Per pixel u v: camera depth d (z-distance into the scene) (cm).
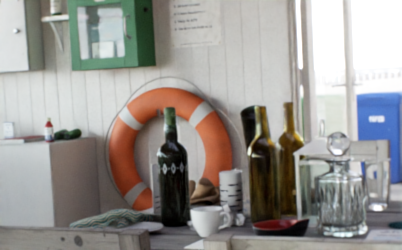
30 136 502.3
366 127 832.7
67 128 504.9
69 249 144.8
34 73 511.8
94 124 495.8
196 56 461.0
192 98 453.7
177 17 463.6
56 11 488.8
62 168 467.5
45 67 507.6
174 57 467.2
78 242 143.7
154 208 226.6
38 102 512.7
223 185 219.2
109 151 481.3
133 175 476.2
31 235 147.6
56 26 501.0
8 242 150.1
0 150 472.5
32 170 463.7
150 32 467.6
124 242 138.0
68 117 503.8
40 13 504.0
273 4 437.7
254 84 447.0
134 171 477.6
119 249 140.5
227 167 449.1
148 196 472.0
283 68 437.1
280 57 437.2
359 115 833.7
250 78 447.7
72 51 474.1
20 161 466.9
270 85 443.0
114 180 482.2
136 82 479.9
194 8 458.3
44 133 513.0
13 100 521.3
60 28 499.4
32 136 501.2
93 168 494.0
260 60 444.1
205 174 453.8
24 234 148.2
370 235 187.2
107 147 493.3
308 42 443.2
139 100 467.8
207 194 253.0
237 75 450.9
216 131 448.2
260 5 441.0
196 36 459.5
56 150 462.8
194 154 467.6
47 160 458.4
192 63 462.7
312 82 448.6
